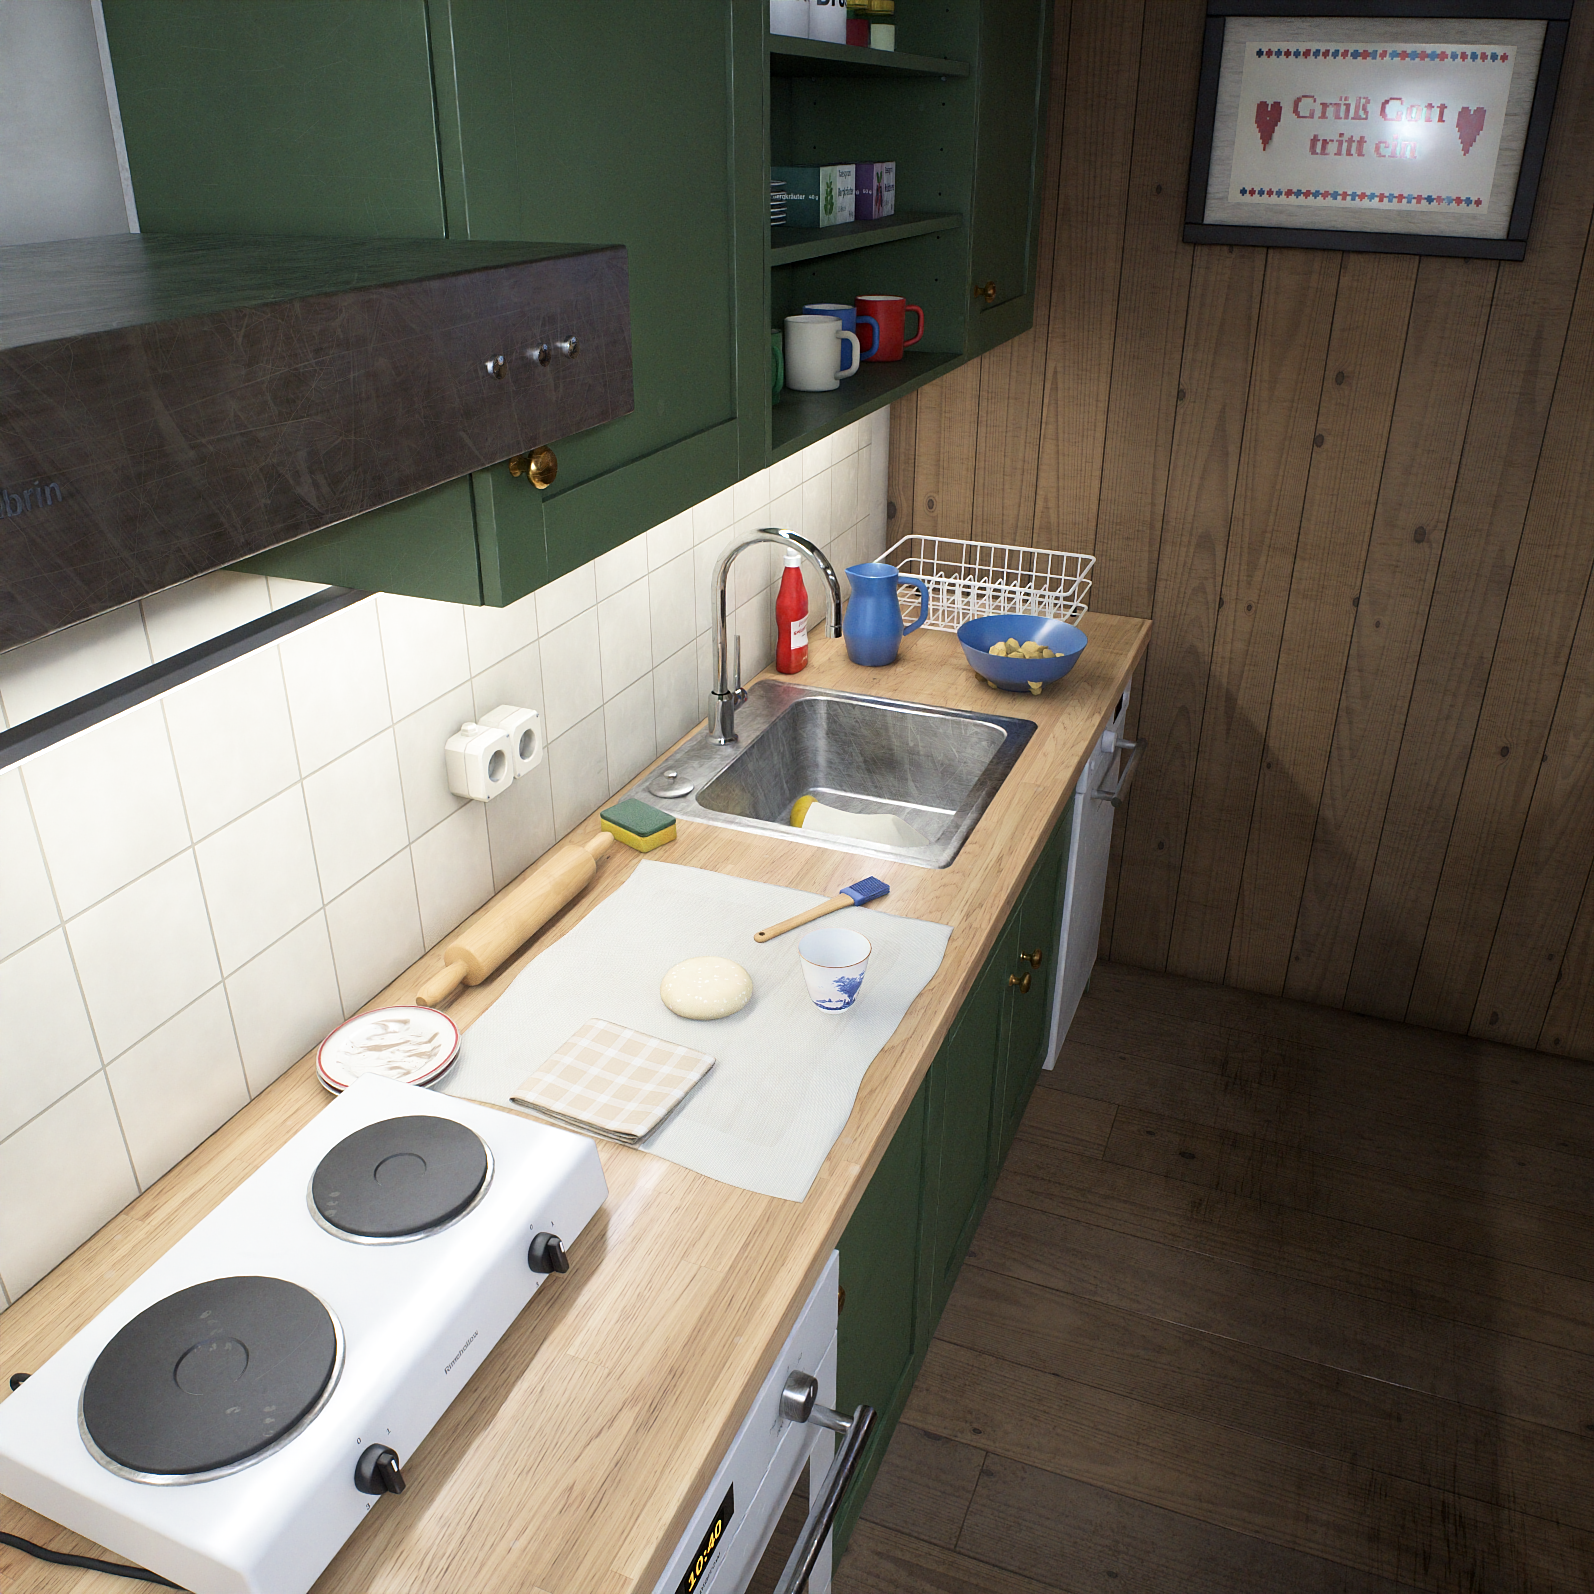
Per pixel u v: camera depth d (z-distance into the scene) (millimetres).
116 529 571
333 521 697
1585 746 2650
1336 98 2346
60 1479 907
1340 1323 2271
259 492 645
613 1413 1052
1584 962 2828
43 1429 940
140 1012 1220
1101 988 3164
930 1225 1883
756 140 1359
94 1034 1174
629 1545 951
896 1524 1940
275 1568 875
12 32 944
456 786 1612
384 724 1482
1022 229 2424
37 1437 934
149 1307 1031
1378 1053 2941
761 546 2368
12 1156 1111
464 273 761
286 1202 1151
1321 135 2379
